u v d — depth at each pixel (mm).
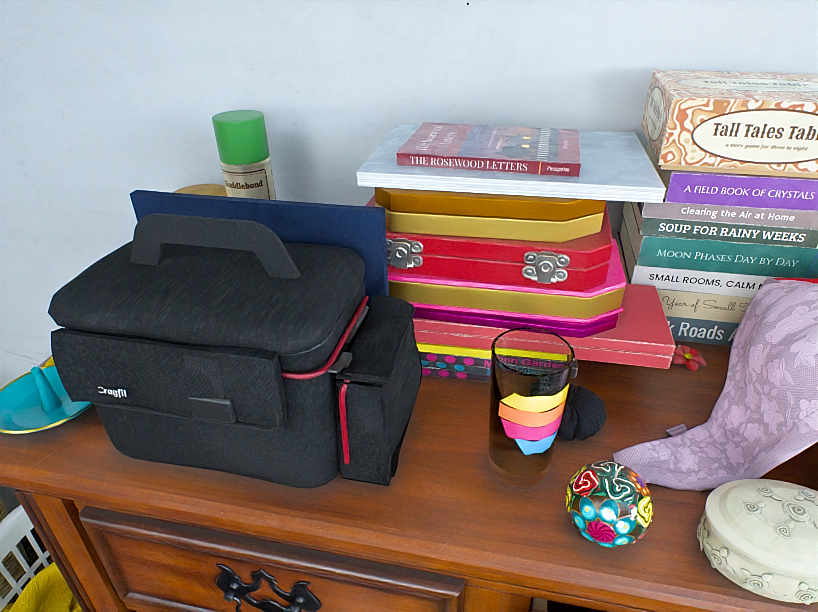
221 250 457
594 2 612
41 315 1062
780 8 580
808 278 548
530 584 397
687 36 610
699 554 395
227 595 505
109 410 439
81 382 404
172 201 497
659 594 377
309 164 784
